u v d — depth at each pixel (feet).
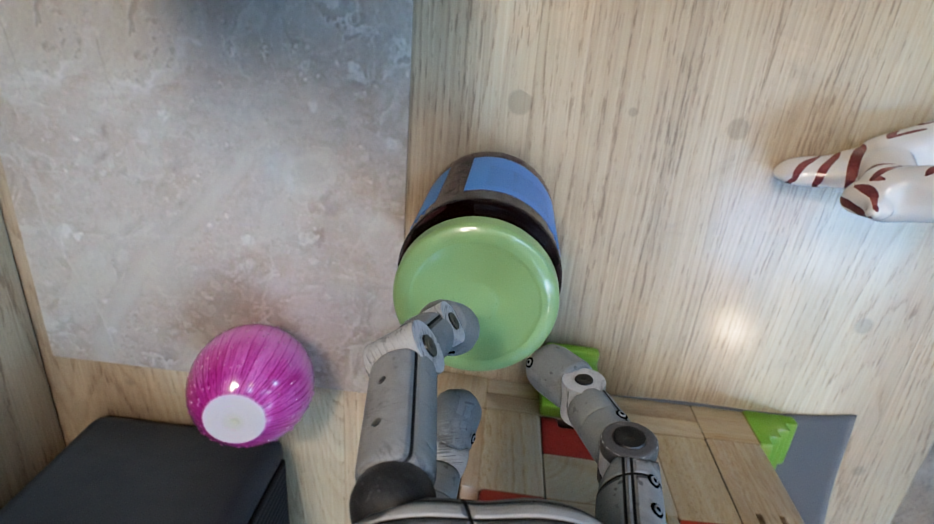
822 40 0.976
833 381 1.248
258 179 1.152
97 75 1.091
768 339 1.218
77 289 1.295
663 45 0.999
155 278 1.267
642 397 1.303
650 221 1.132
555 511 0.316
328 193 1.152
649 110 1.046
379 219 1.167
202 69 1.071
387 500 0.332
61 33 1.064
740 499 1.039
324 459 1.457
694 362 1.256
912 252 1.116
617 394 1.306
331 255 1.209
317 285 1.242
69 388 1.427
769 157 1.063
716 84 1.018
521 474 1.031
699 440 1.182
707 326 1.217
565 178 1.110
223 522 1.170
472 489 0.995
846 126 1.030
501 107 1.064
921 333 1.185
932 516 5.100
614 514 0.427
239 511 1.210
